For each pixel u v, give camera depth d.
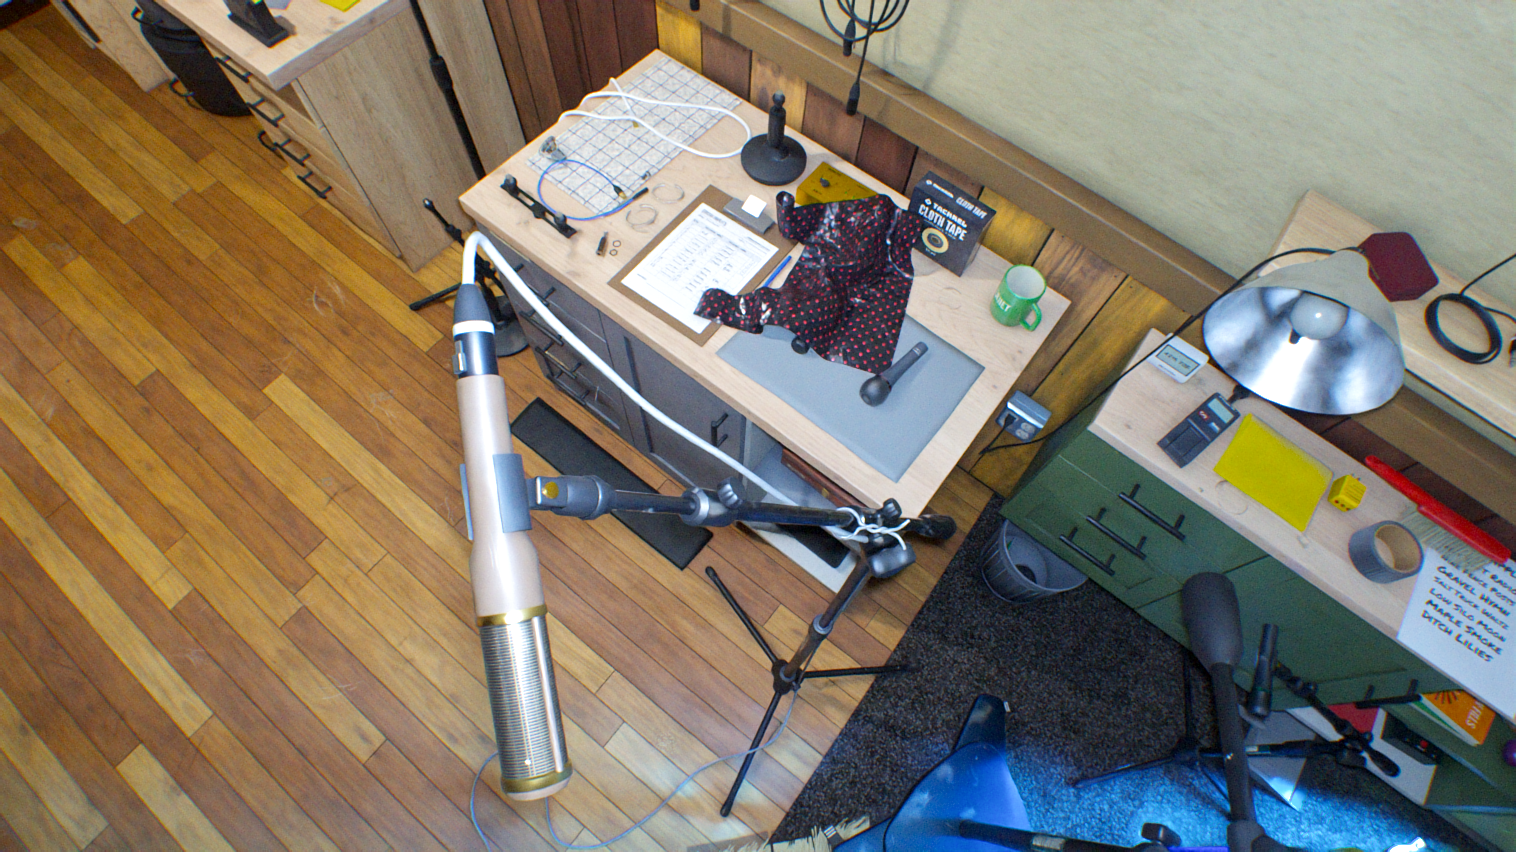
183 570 1.925
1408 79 0.829
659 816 1.770
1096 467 1.357
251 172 2.501
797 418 1.281
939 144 1.306
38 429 2.058
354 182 1.968
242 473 2.050
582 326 1.564
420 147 2.079
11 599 1.857
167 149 2.523
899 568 0.729
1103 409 1.261
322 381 2.186
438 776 1.769
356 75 1.779
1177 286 1.203
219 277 2.315
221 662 1.837
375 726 1.805
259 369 2.188
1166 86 1.022
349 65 1.748
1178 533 1.276
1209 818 1.842
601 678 1.895
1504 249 0.889
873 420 1.287
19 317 2.206
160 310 2.250
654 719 1.862
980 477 2.178
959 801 1.686
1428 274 0.896
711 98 1.583
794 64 1.379
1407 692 1.197
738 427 1.415
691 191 1.475
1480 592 1.167
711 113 1.564
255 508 2.011
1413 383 1.100
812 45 1.332
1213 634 0.906
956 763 1.722
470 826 1.729
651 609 1.977
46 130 2.529
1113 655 2.005
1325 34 0.851
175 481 2.025
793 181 1.502
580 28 1.788
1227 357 0.908
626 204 1.447
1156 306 1.317
